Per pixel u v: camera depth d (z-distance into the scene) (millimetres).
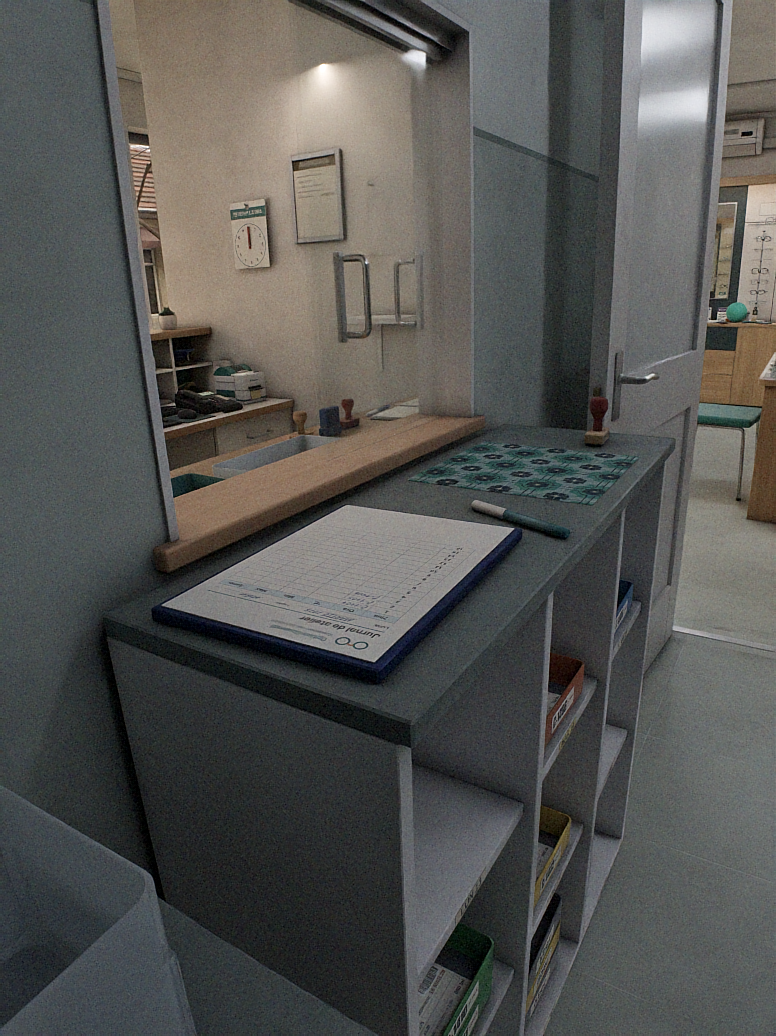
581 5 1390
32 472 536
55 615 573
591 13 1448
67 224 527
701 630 2451
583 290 1664
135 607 599
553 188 1397
